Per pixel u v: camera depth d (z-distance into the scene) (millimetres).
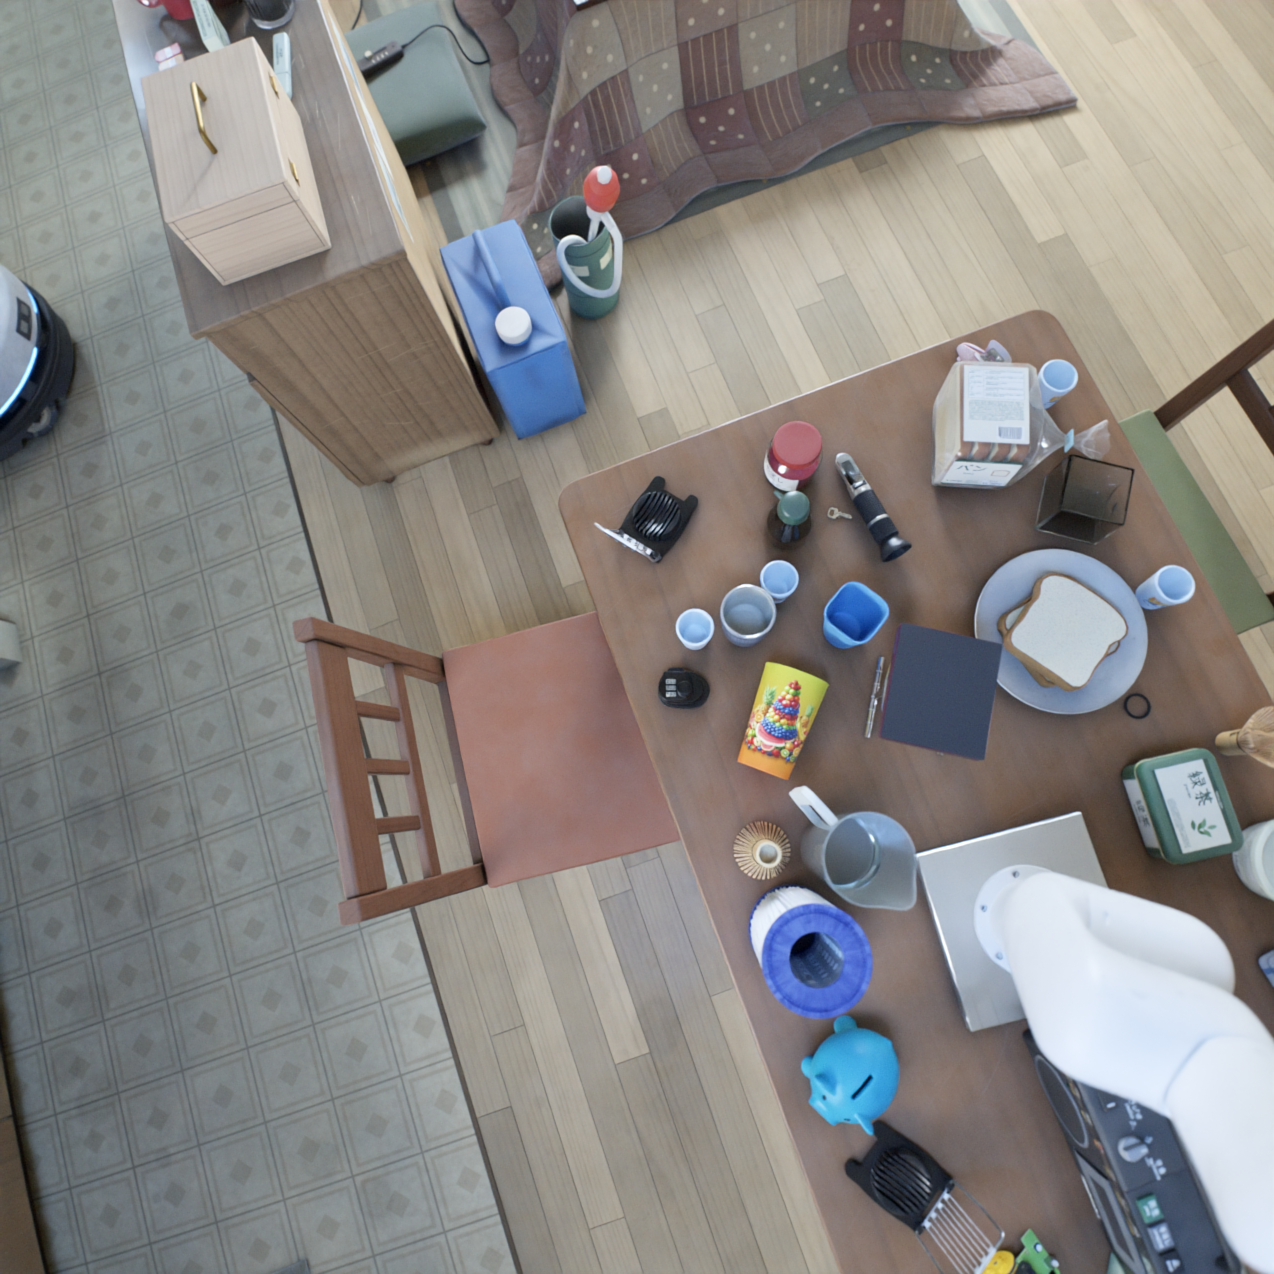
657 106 1966
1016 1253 874
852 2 1900
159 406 2050
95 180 2240
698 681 1022
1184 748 971
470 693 1357
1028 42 2020
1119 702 991
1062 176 1930
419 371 1526
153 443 2028
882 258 1930
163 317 2110
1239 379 1183
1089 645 963
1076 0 2039
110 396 2073
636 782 1297
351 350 1403
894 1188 885
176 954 1740
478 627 1831
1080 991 562
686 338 1936
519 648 1365
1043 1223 877
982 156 1964
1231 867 936
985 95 1977
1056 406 1082
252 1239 1598
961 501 1067
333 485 1948
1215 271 1836
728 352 1917
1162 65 1971
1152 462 1322
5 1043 1736
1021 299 1870
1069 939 602
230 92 1135
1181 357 1799
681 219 2008
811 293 1928
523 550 1861
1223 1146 465
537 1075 1613
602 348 1953
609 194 1475
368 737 1802
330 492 1945
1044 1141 895
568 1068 1610
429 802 1756
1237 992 907
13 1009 1750
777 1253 1499
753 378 1895
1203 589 1010
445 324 1488
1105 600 973
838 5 1895
